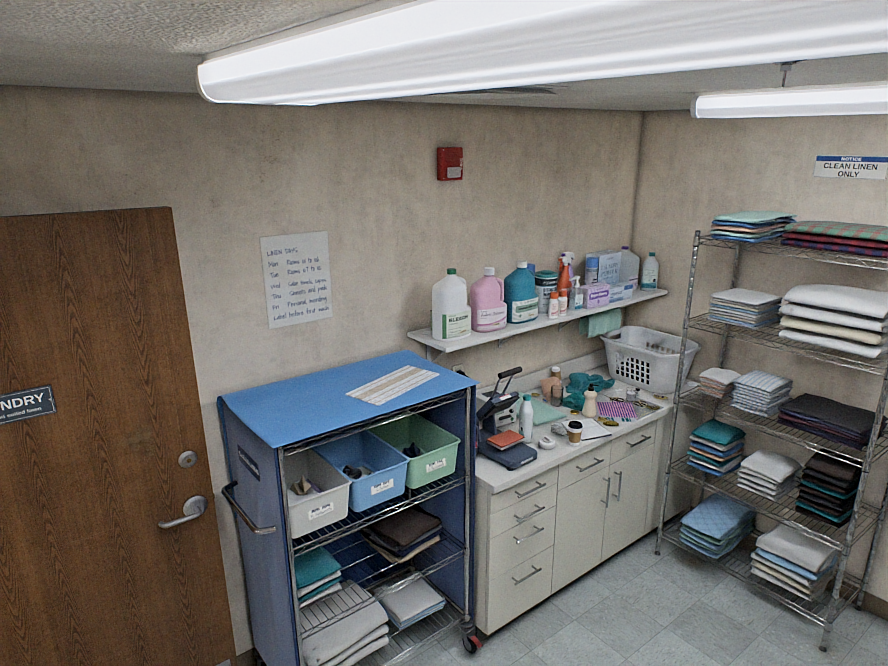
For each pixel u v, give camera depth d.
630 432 3.119
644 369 3.405
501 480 2.543
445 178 2.696
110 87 1.798
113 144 1.918
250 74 0.915
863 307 2.473
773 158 2.993
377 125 2.468
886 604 2.996
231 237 2.216
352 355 2.668
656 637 2.909
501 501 2.606
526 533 2.776
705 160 3.261
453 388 2.356
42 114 1.790
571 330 3.576
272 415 2.133
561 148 3.151
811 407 2.813
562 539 2.973
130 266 1.869
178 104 2.003
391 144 2.529
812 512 2.855
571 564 3.081
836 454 2.874
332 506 2.195
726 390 3.105
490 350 3.196
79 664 2.078
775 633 2.933
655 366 3.337
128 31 0.847
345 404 2.219
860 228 2.497
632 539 3.414
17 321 1.725
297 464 2.469
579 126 3.193
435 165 2.692
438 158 2.675
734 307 2.942
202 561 2.267
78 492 1.938
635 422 3.061
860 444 2.604
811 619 2.846
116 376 1.923
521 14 0.485
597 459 2.951
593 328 3.369
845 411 2.771
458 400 2.536
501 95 1.868
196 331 2.222
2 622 1.896
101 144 1.898
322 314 2.525
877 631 2.946
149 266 1.903
